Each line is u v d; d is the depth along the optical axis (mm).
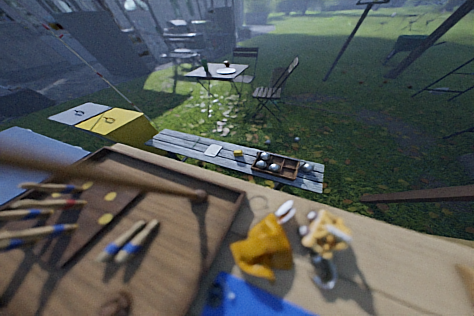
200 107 2151
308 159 1317
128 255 257
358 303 231
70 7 5557
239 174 1204
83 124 887
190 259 269
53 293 243
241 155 838
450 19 1867
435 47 4286
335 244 240
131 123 917
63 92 2864
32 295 242
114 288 244
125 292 237
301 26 11564
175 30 4302
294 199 362
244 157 845
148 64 4307
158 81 3071
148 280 250
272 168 696
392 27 8363
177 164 464
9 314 225
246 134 1607
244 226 321
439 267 258
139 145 1057
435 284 243
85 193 364
